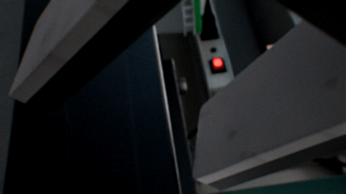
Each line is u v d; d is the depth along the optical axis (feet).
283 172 2.839
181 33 3.687
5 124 0.561
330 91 0.299
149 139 0.404
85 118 0.424
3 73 0.615
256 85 0.367
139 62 0.464
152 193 0.371
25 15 0.522
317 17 0.169
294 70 0.337
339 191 1.589
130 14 0.237
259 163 0.340
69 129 0.417
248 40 3.584
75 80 0.295
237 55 3.491
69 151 0.402
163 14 0.240
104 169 0.388
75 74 0.289
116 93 0.440
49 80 0.300
